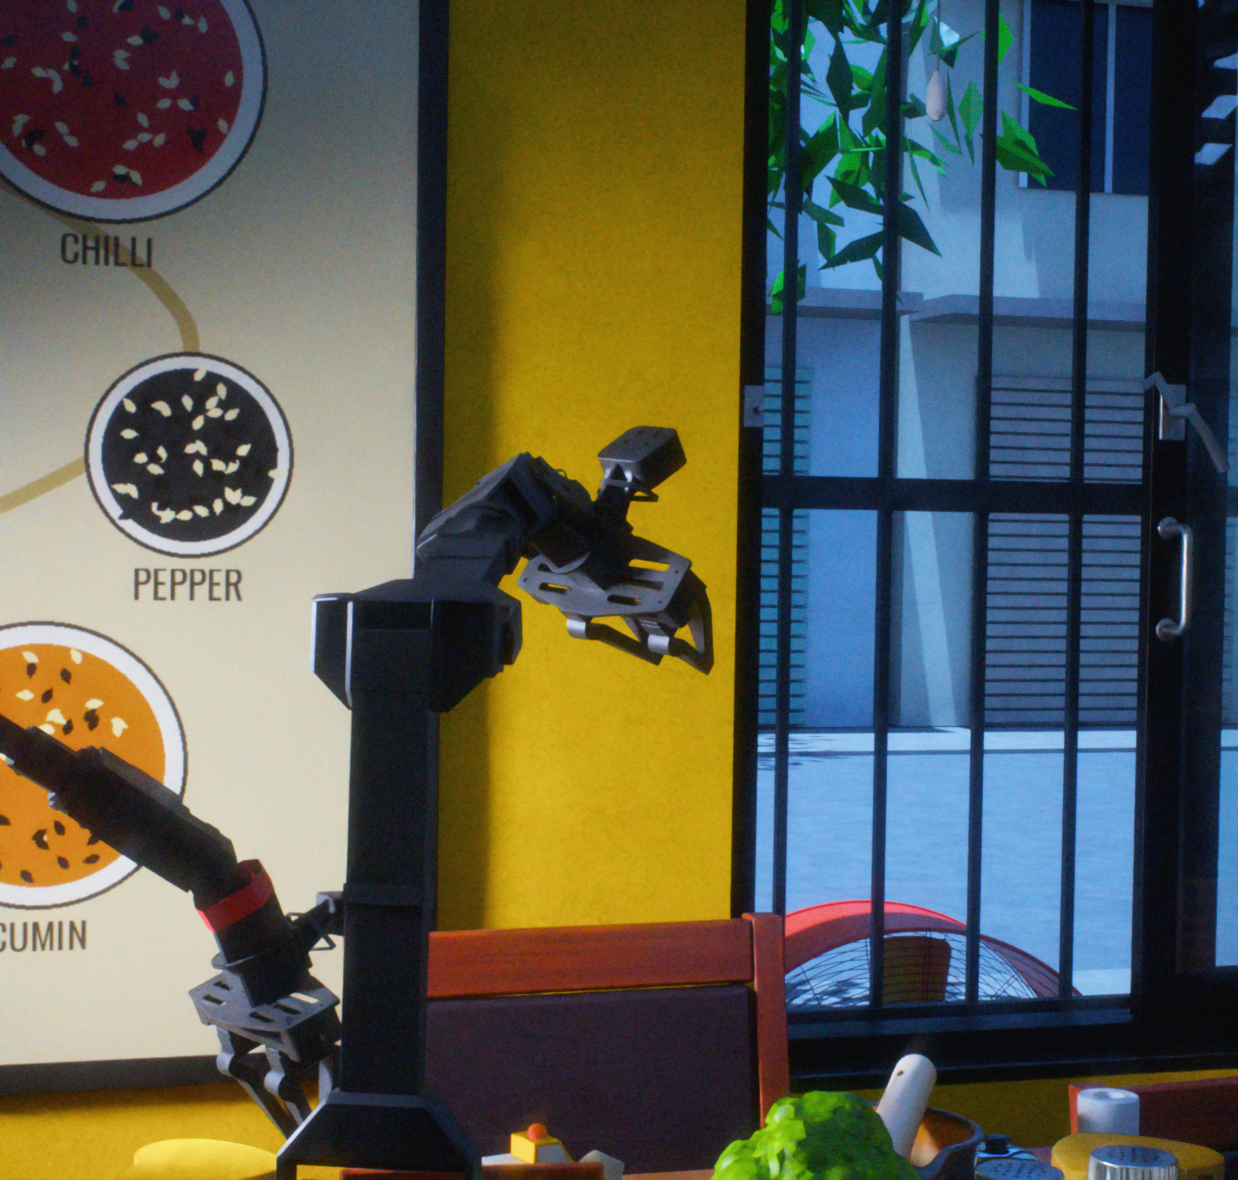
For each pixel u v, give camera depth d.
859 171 5.581
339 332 2.166
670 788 2.297
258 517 2.150
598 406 2.262
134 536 2.118
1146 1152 1.458
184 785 2.139
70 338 2.096
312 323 2.158
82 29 2.089
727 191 2.292
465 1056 2.101
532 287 2.239
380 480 2.181
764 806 11.225
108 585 2.113
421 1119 1.177
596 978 2.154
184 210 2.121
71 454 2.100
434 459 2.193
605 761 2.276
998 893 8.532
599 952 2.157
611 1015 2.151
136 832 1.485
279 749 2.163
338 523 2.172
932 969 3.113
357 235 2.167
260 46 2.135
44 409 2.091
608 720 2.276
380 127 2.170
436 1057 2.092
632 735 2.283
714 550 2.301
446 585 1.307
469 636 1.214
